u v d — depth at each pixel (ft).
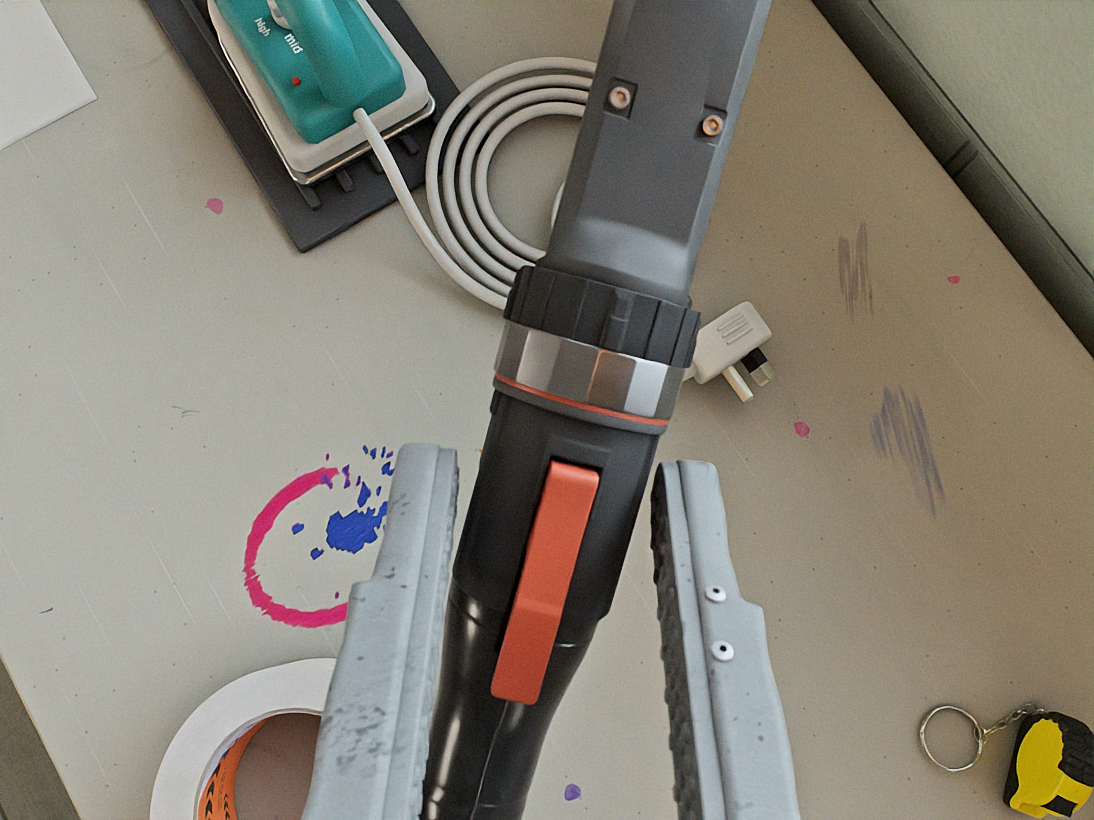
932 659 1.446
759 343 1.437
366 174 1.590
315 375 1.531
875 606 1.462
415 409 1.521
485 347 1.546
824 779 1.404
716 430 1.521
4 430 1.502
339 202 1.578
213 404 1.517
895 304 1.574
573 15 1.687
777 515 1.492
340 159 1.553
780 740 0.435
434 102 1.581
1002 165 1.619
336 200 1.579
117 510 1.476
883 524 1.491
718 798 0.412
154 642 1.432
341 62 1.333
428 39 1.672
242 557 1.463
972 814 1.397
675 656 0.493
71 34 1.662
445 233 1.548
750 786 0.415
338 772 0.407
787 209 1.610
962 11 1.506
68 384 1.520
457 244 1.550
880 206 1.614
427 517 0.527
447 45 1.670
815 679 1.436
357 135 1.517
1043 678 1.442
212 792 1.288
